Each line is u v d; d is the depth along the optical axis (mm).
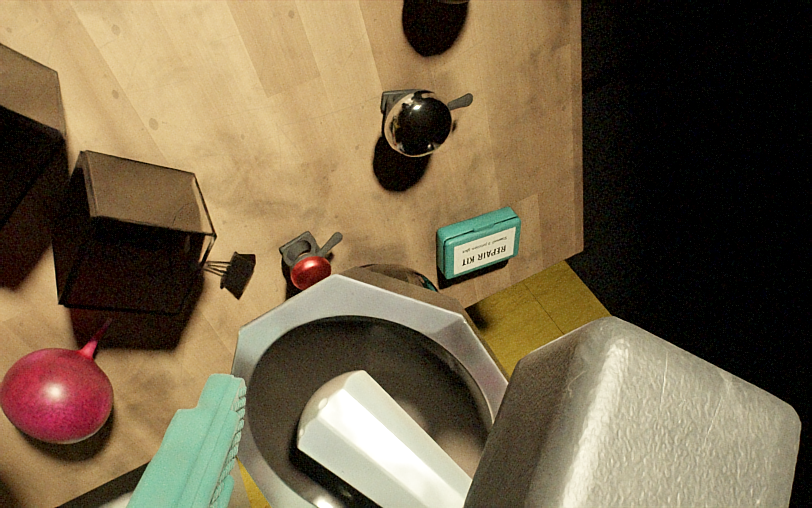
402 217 637
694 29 1788
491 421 215
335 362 237
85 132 461
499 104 597
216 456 178
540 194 697
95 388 533
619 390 63
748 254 2720
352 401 214
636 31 1708
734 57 1925
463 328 204
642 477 61
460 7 519
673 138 2046
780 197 2535
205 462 175
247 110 500
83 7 411
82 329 566
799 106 2210
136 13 426
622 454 61
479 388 212
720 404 65
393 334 221
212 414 193
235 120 501
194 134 495
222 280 586
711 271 2684
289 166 547
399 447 211
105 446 670
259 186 548
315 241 605
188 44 451
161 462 171
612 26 1665
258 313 639
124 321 579
